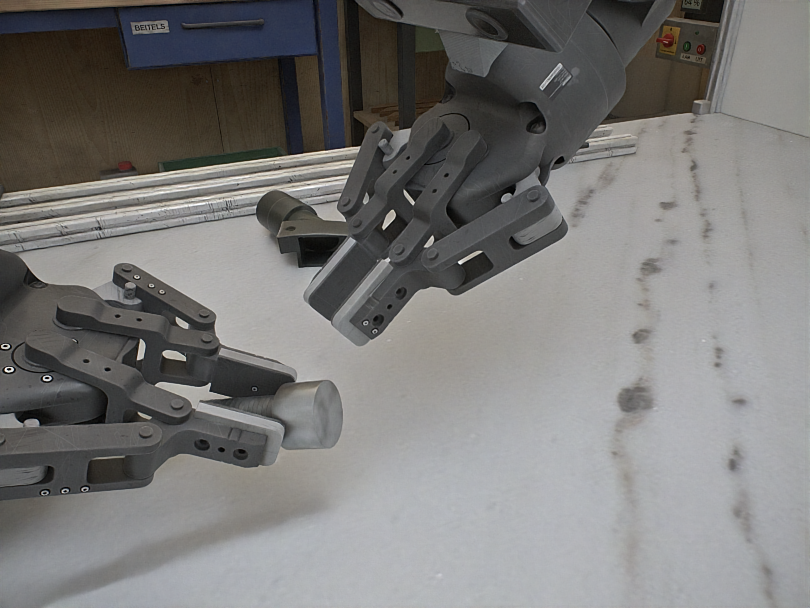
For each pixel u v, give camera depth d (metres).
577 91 0.278
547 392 0.393
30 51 1.904
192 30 1.499
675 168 0.753
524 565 0.287
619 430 0.363
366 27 2.243
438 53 2.386
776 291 0.497
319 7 1.577
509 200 0.263
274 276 0.532
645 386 0.397
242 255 0.568
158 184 0.694
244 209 0.644
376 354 0.432
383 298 0.280
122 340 0.278
